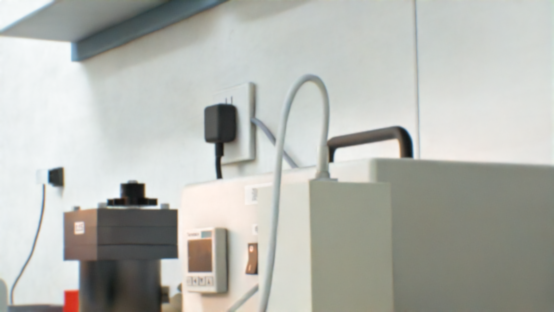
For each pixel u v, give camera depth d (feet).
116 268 3.468
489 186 2.557
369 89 3.638
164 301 3.609
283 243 1.965
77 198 5.620
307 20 3.950
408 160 2.455
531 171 2.623
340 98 3.771
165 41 4.863
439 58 3.355
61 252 5.773
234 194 2.874
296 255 1.930
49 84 5.984
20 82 6.356
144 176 4.995
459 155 3.268
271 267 1.730
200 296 3.007
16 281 6.013
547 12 2.996
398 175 2.432
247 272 2.751
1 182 6.572
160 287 3.568
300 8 3.990
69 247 3.597
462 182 2.519
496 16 3.158
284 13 4.076
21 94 6.337
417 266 2.438
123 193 3.602
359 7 3.697
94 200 5.444
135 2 4.760
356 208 1.949
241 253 2.836
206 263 2.907
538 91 3.014
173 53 4.797
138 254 3.482
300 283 1.917
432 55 3.382
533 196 2.620
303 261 1.912
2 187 6.555
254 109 4.224
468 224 2.518
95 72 5.481
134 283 3.477
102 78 5.409
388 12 3.568
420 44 3.431
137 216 3.491
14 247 6.356
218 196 2.943
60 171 5.769
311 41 3.925
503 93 3.125
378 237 1.967
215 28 4.499
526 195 2.610
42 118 6.054
